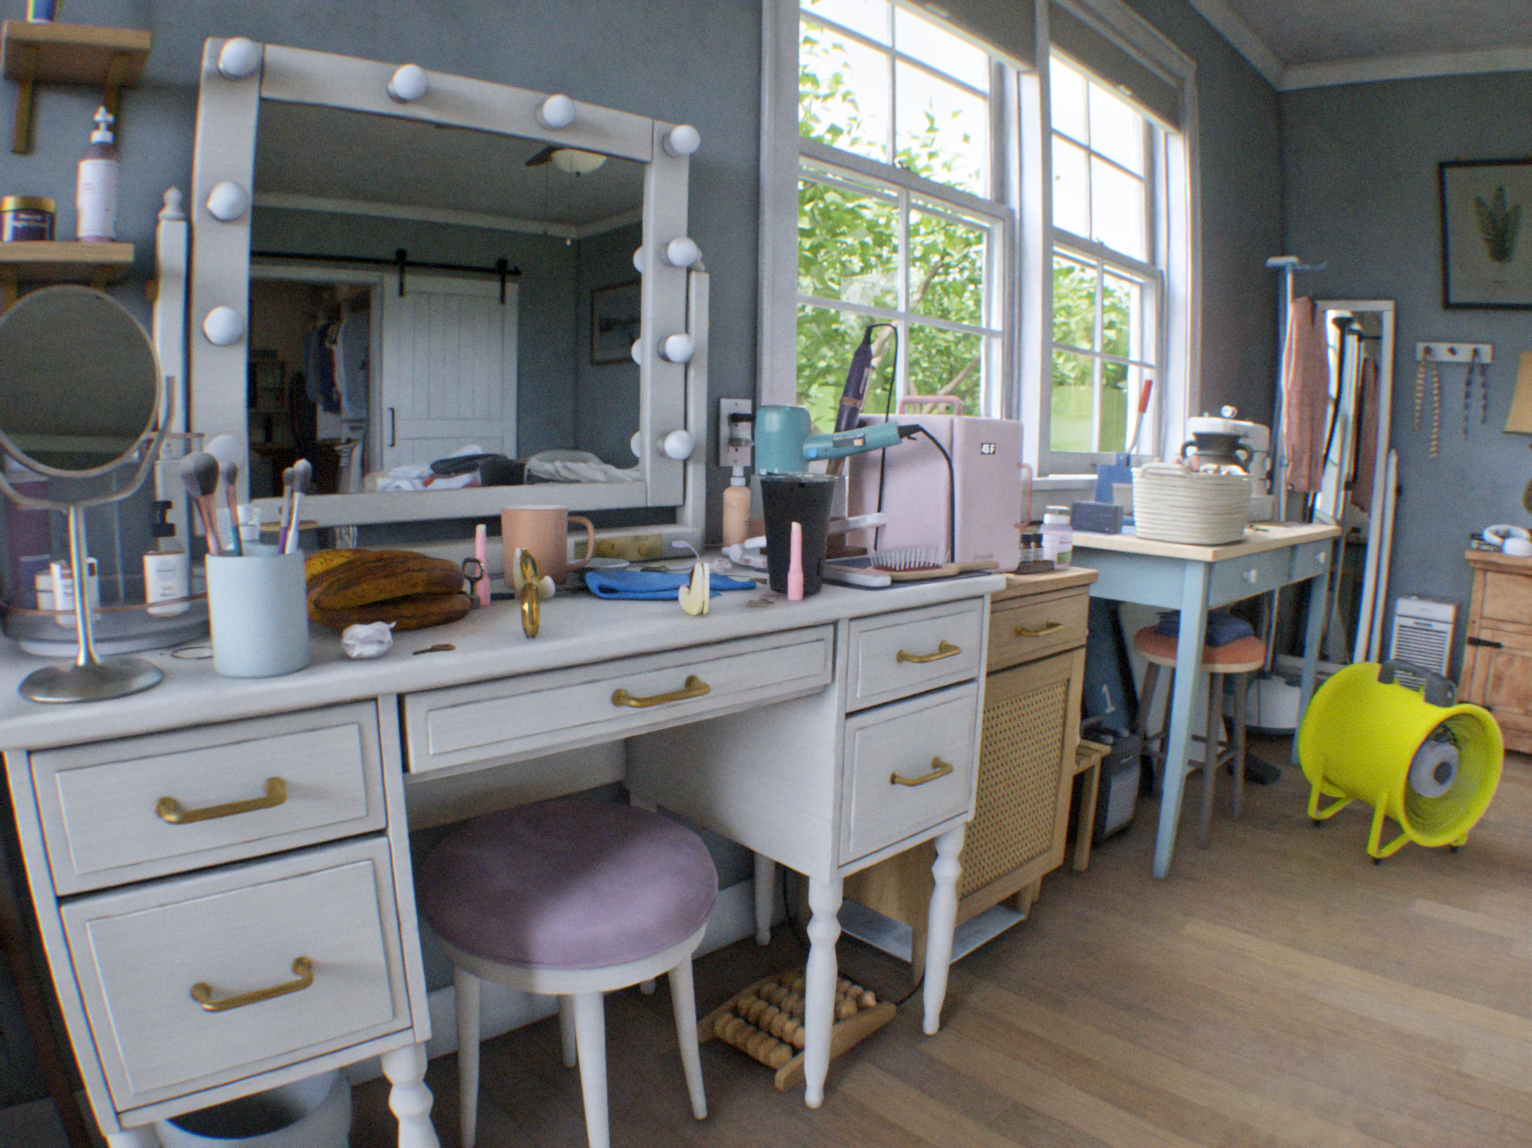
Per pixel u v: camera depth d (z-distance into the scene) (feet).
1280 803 7.806
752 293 5.234
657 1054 4.565
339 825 2.447
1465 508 9.915
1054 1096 4.161
